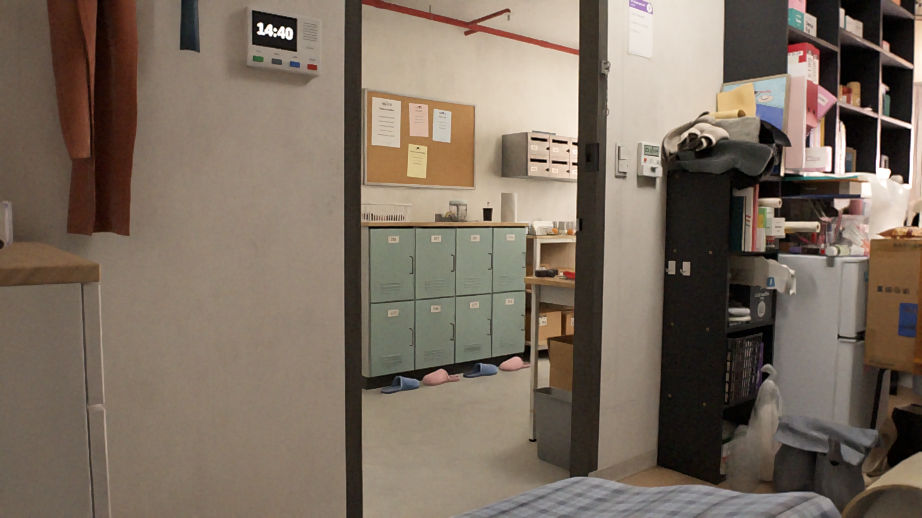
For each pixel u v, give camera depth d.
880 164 3.504
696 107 2.650
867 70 3.239
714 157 2.406
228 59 1.471
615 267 2.379
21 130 1.227
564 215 5.176
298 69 1.553
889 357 2.334
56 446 0.660
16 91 1.218
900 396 3.608
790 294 2.381
